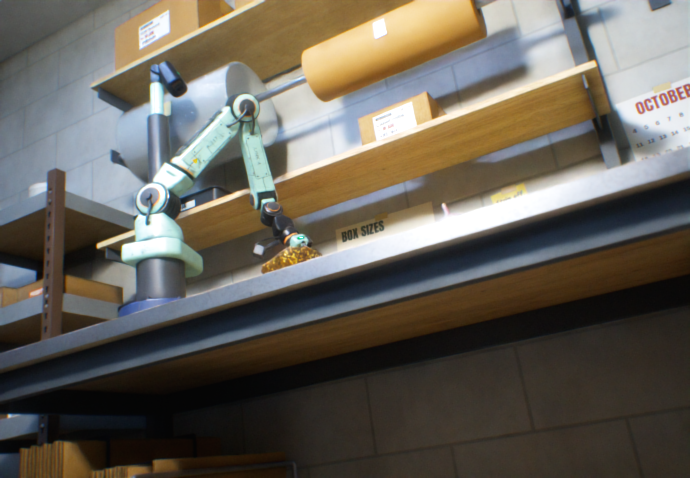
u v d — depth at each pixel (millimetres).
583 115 1524
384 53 1608
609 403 1427
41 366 1301
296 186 1675
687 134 1496
